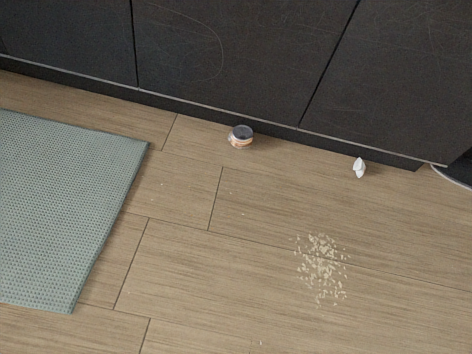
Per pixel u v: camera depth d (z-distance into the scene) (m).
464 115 0.635
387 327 0.579
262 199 0.715
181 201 0.670
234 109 0.721
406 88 0.608
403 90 0.612
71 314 0.494
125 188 0.657
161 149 0.753
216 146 0.795
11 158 0.653
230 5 0.538
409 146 0.723
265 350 0.516
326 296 0.595
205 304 0.544
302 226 0.688
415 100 0.626
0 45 0.686
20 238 0.553
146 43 0.623
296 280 0.605
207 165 0.749
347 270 0.640
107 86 0.811
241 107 0.713
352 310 0.588
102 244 0.571
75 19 0.607
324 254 0.653
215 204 0.682
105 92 0.829
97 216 0.604
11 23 0.637
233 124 0.845
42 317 0.486
